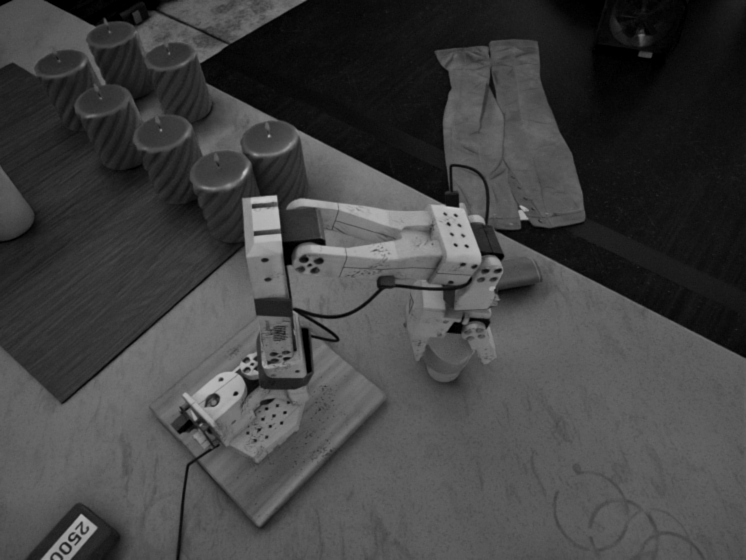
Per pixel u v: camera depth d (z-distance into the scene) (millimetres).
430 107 2248
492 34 2539
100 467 549
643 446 547
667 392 580
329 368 593
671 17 2349
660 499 518
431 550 499
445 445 553
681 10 2218
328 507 522
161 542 508
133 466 549
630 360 602
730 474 530
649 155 2056
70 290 671
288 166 689
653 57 2381
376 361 609
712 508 513
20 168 797
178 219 733
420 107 2250
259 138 689
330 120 2216
